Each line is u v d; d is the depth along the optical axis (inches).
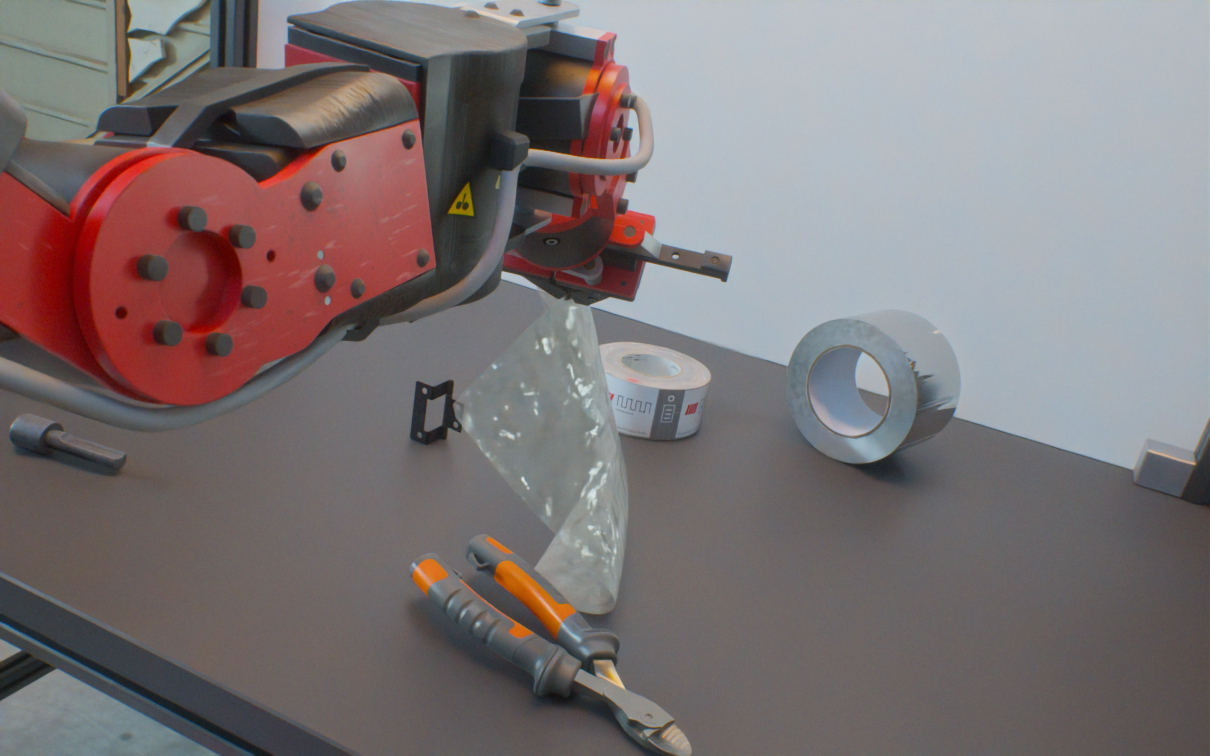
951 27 38.30
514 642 22.28
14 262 8.18
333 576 24.83
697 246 44.77
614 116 16.00
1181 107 36.01
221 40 50.93
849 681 24.37
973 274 40.28
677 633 24.97
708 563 28.24
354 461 30.29
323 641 22.55
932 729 23.25
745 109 42.28
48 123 137.93
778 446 36.42
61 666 23.64
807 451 36.43
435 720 20.85
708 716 22.35
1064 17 36.73
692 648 24.52
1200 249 36.91
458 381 37.09
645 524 29.66
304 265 10.55
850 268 42.22
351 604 23.93
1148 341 38.38
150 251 8.91
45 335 8.50
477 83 12.87
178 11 122.48
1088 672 26.46
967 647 26.56
